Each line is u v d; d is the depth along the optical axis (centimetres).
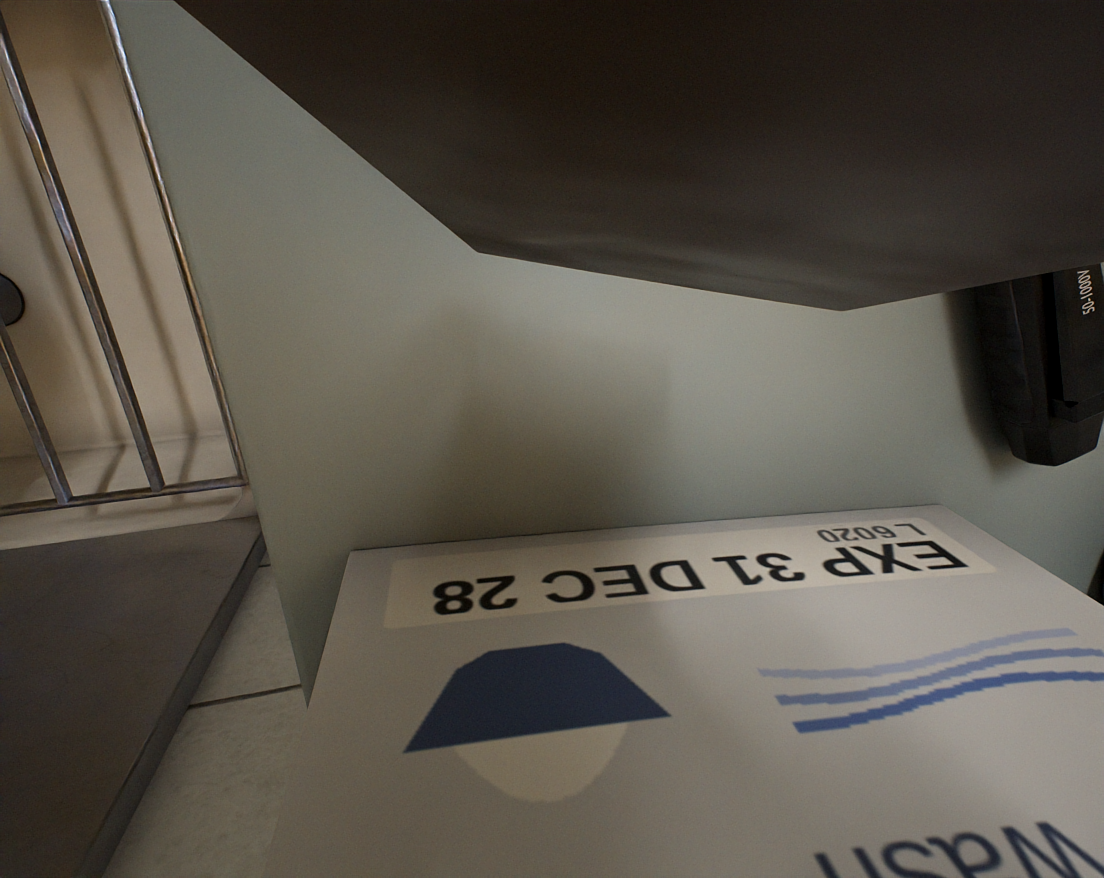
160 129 15.0
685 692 14.1
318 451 18.3
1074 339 17.9
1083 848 11.1
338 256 16.5
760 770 12.3
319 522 19.0
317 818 11.4
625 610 16.7
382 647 15.4
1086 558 24.7
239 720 37.7
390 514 19.3
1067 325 17.8
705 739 13.0
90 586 48.6
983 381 21.2
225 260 16.1
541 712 13.5
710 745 12.8
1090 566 24.9
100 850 30.0
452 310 17.5
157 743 35.4
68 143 64.2
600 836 11.1
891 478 22.0
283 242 16.2
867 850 11.0
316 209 16.1
